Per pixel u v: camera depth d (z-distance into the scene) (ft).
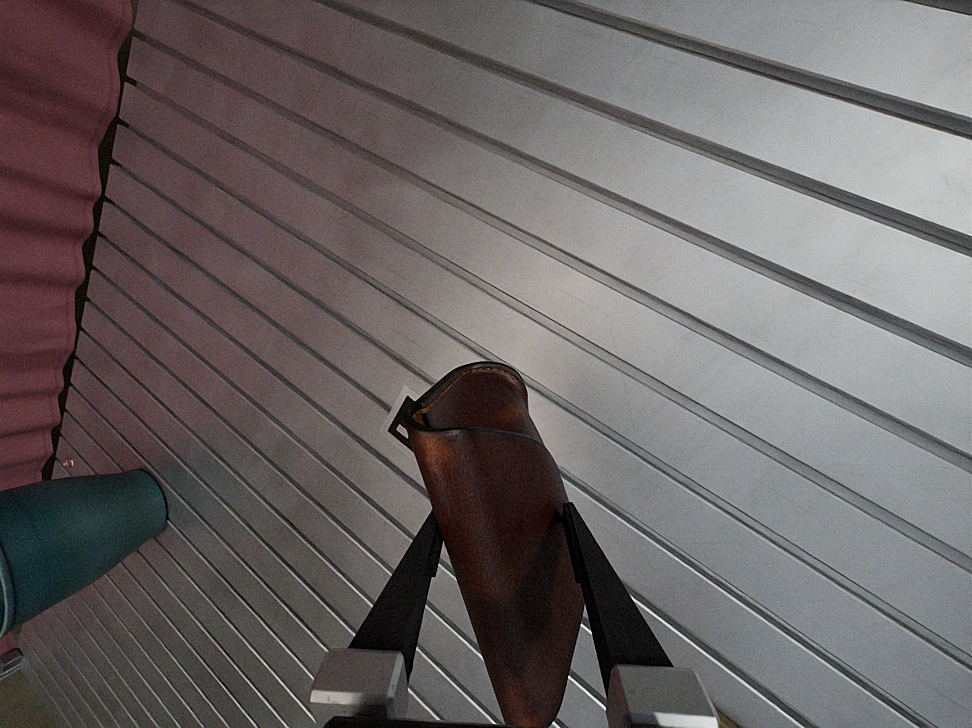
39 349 1.847
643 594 1.012
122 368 1.835
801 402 0.837
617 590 0.365
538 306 1.033
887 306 0.767
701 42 0.837
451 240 1.108
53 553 1.382
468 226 1.083
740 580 0.922
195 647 1.847
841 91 0.774
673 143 0.877
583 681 1.132
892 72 0.729
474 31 1.016
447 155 1.083
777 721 0.926
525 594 0.440
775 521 0.880
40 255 1.702
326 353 1.335
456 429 0.409
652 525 0.984
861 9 0.736
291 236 1.336
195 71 1.420
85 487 1.567
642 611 1.018
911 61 0.718
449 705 1.301
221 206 1.449
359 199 1.212
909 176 0.736
